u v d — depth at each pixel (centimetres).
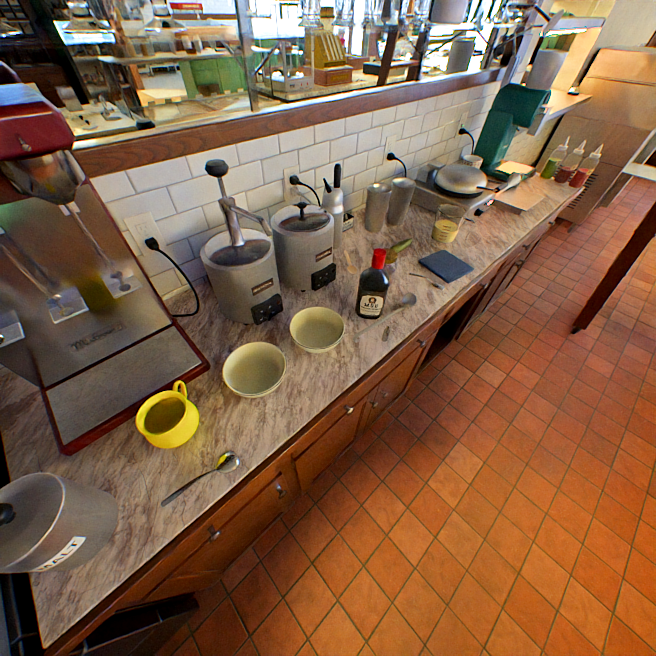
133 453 61.4
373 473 143.3
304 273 89.6
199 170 77.7
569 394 175.0
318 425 67.9
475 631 107.9
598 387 178.5
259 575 117.1
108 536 51.1
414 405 168.1
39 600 46.3
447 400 170.4
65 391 65.6
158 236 79.9
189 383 72.7
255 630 107.0
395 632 107.3
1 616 43.4
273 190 97.4
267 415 67.6
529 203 135.2
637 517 133.3
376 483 140.4
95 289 60.9
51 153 38.6
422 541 125.7
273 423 66.3
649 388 178.9
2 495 42.3
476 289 125.8
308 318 84.7
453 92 133.9
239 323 86.4
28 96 37.4
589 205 274.4
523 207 132.4
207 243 74.4
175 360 71.8
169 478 58.3
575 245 284.7
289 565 119.3
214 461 60.6
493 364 188.3
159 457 60.9
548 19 124.3
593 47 220.0
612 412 167.6
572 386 178.7
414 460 147.8
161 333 77.4
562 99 216.9
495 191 115.0
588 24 191.8
